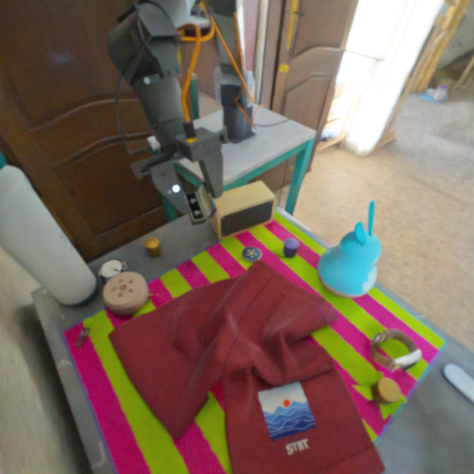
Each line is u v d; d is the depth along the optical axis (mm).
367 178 2091
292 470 298
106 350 384
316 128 1665
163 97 335
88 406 339
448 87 2958
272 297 434
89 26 690
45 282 355
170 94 338
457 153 2349
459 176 2124
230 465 303
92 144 871
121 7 707
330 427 323
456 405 345
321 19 1155
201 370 342
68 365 371
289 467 299
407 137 2525
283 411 334
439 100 3050
